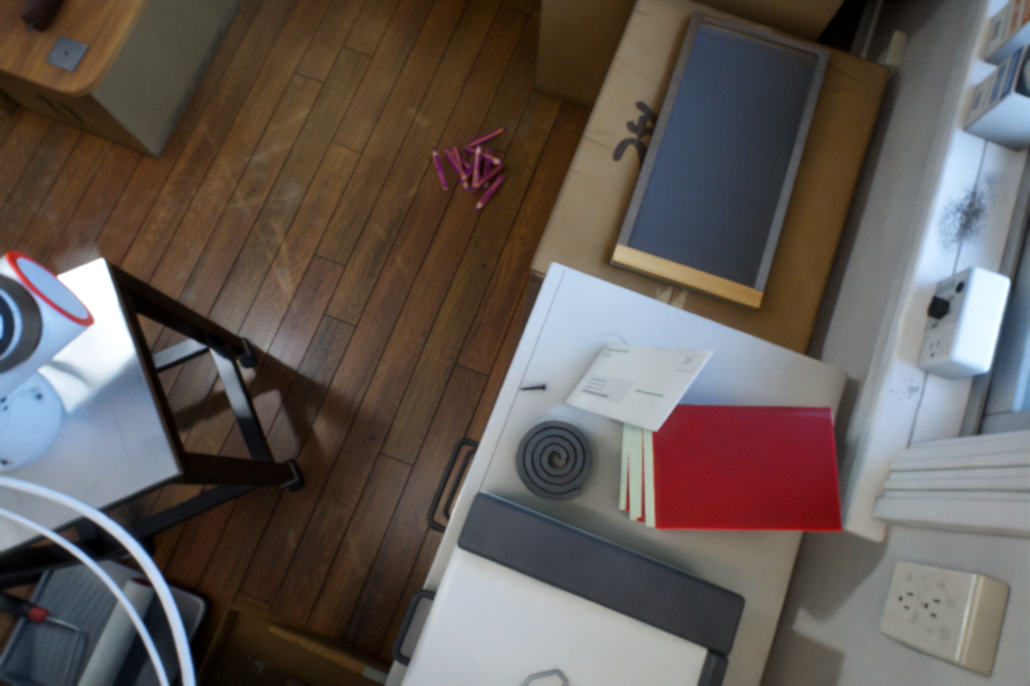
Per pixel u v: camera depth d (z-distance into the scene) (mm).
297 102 1691
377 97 1696
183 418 1521
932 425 771
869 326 982
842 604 780
